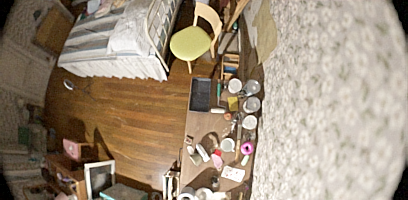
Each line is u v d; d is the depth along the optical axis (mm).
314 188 346
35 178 747
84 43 1508
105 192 1331
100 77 2081
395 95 81
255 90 1047
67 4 2675
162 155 1833
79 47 1500
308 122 498
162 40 1553
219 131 1113
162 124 1919
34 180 701
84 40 1521
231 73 2045
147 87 2026
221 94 1171
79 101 2000
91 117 1940
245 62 1808
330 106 367
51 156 1216
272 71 949
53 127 1890
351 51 247
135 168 1788
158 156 1830
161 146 1859
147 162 1811
